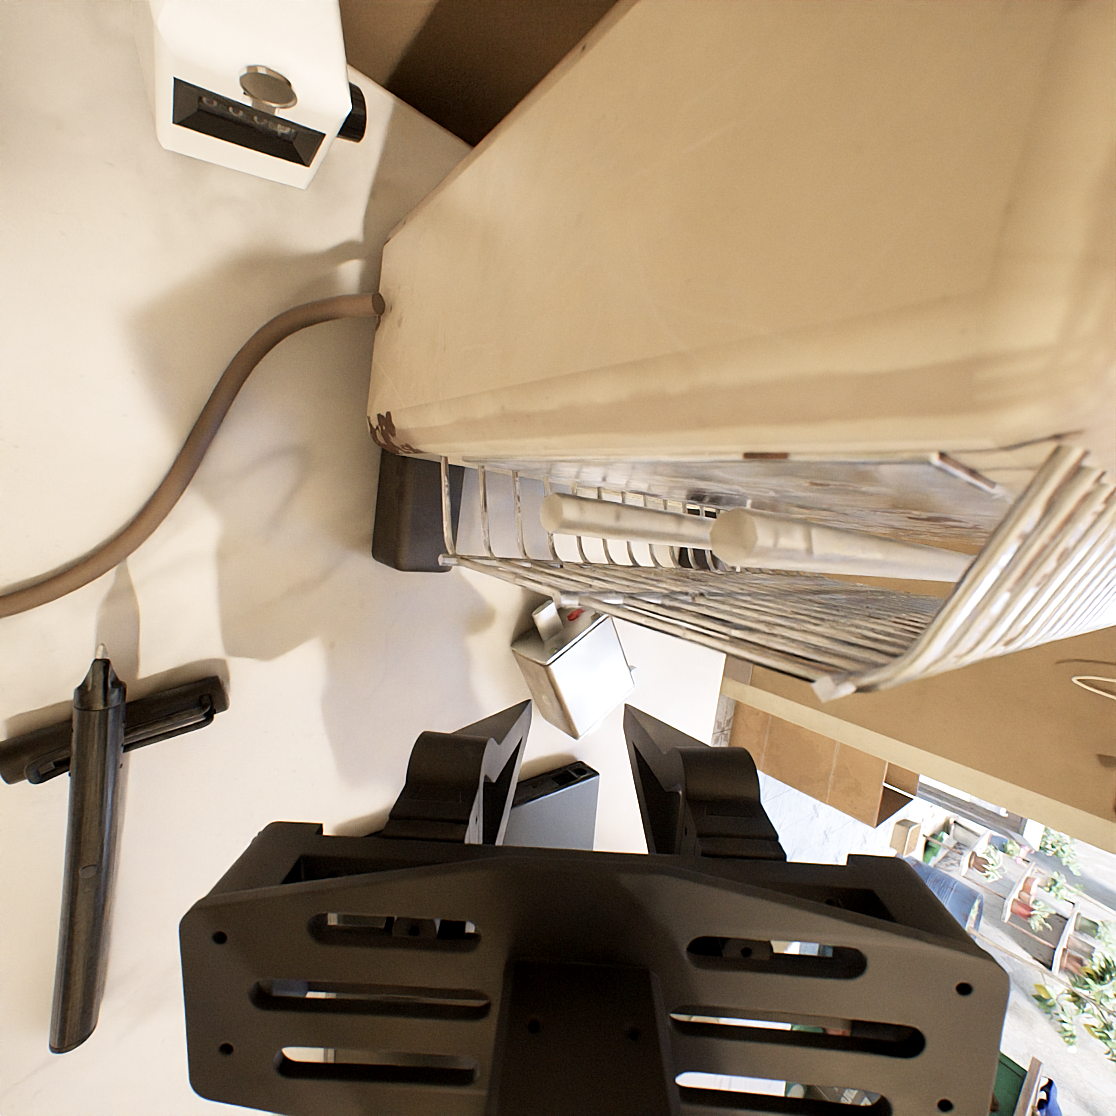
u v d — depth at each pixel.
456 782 0.132
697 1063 0.098
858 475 0.070
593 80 0.080
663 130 0.068
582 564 0.166
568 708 0.243
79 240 0.142
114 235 0.146
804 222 0.053
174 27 0.112
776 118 0.056
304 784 0.202
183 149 0.148
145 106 0.147
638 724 0.182
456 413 0.113
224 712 0.181
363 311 0.144
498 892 0.092
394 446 0.152
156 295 0.153
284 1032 0.099
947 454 0.057
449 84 0.196
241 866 0.105
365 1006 0.100
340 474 0.193
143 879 0.175
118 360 0.150
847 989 0.093
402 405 0.135
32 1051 0.166
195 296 0.158
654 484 0.132
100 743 0.139
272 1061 0.101
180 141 0.145
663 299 0.067
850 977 0.093
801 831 2.530
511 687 0.259
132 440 0.155
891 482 0.073
